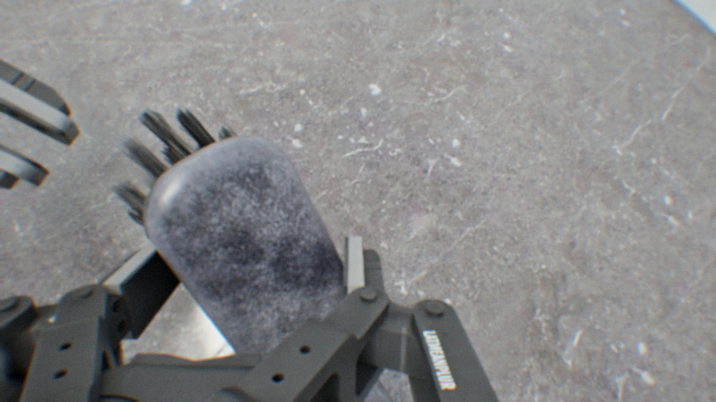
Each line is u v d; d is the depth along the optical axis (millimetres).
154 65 349
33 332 100
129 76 341
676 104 380
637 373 263
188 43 364
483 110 356
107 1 380
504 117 354
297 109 340
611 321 278
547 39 406
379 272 129
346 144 327
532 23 416
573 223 311
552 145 345
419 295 276
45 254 267
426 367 86
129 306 117
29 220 277
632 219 318
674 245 310
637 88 386
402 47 383
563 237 305
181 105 332
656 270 299
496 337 267
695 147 358
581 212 317
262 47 369
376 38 386
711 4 431
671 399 257
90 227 278
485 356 261
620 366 265
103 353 90
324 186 308
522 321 273
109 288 115
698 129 368
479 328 269
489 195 317
